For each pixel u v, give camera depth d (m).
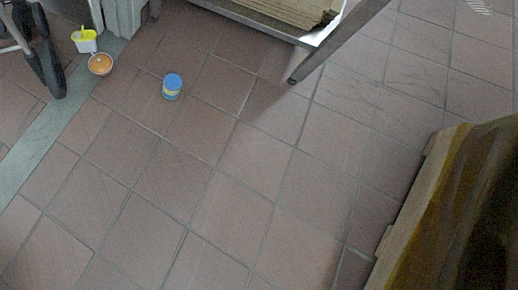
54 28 1.257
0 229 0.888
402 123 0.985
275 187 0.906
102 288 0.805
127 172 0.950
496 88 1.028
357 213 0.862
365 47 1.136
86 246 0.855
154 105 1.060
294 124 1.000
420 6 1.220
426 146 0.939
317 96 1.046
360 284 0.781
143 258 0.833
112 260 0.835
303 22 0.903
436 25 1.172
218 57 1.147
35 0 1.283
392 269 0.720
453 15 1.190
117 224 0.878
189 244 0.844
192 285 0.797
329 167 0.928
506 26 1.152
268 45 1.162
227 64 1.129
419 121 0.985
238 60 1.135
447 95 1.024
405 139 0.959
